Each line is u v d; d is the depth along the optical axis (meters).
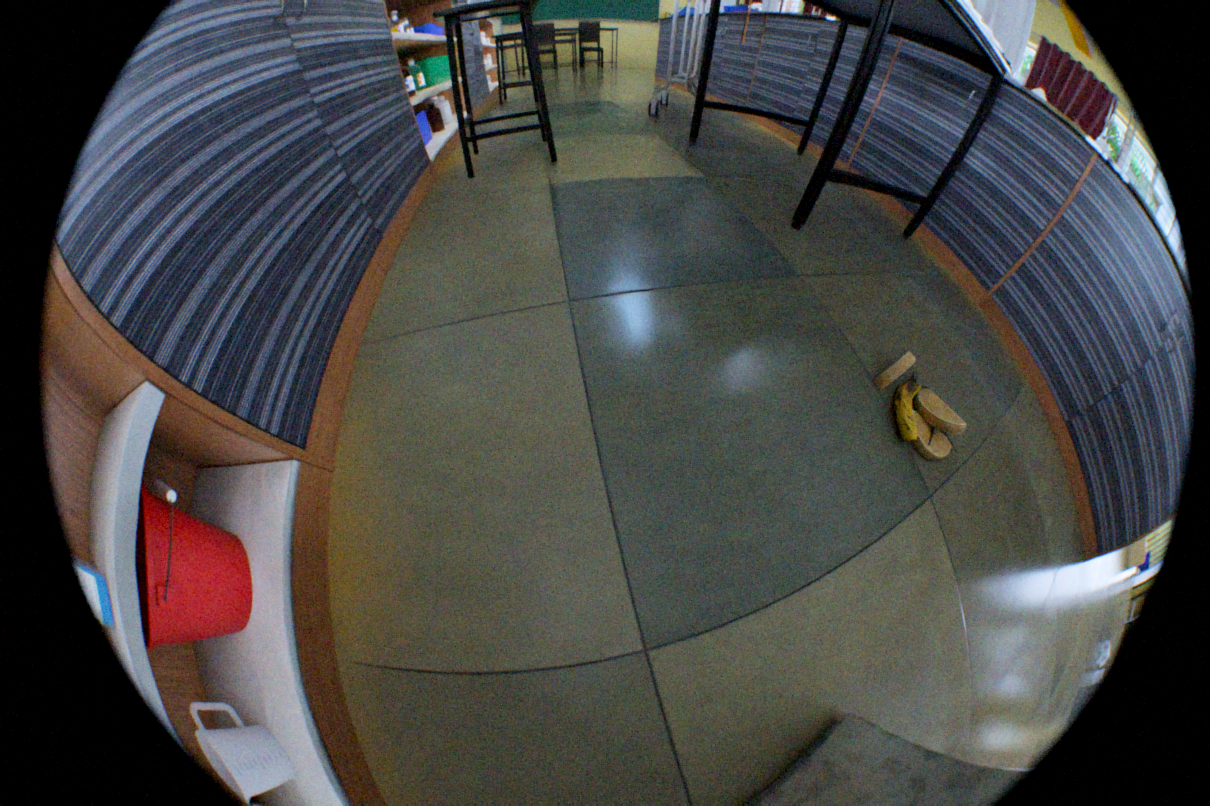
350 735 0.123
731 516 0.365
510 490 0.377
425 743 0.160
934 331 0.591
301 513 0.267
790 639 0.267
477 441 0.412
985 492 0.340
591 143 1.133
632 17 4.015
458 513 0.353
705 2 1.057
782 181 1.019
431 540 0.329
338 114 0.353
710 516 0.366
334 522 0.317
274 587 0.180
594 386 0.470
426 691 0.211
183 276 0.113
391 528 0.329
